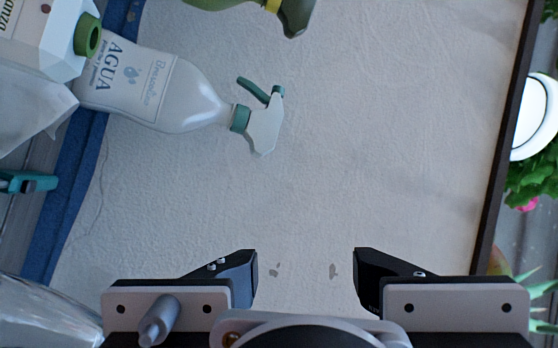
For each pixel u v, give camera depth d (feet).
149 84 1.327
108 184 1.629
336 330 0.286
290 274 1.813
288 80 1.834
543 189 2.786
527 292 0.363
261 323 0.324
